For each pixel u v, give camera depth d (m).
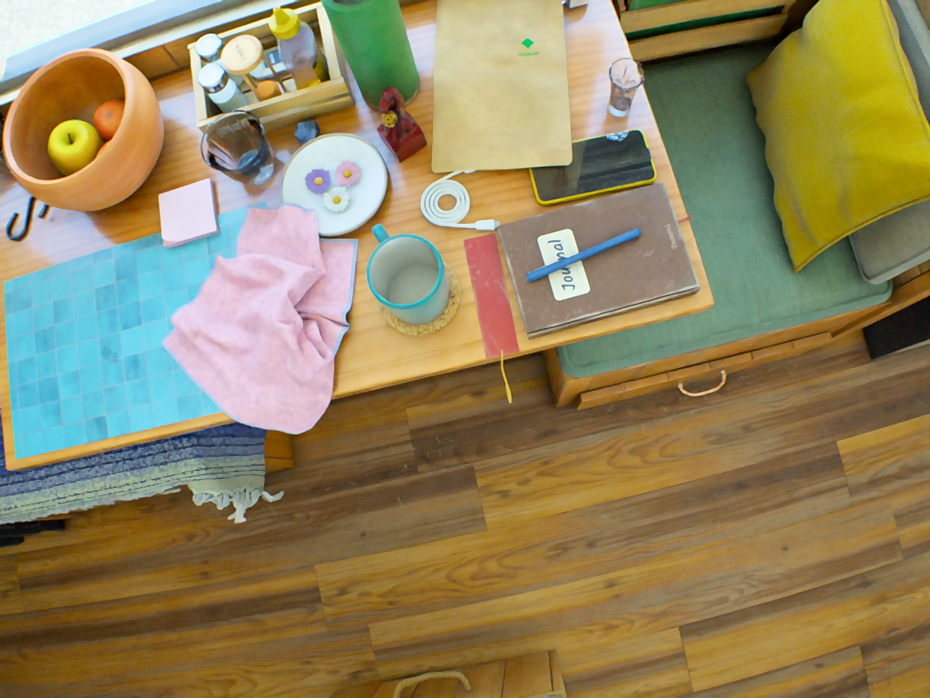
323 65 0.831
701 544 1.429
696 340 1.054
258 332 0.810
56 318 0.860
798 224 0.995
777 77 0.968
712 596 1.405
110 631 1.508
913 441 1.420
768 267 1.052
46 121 0.851
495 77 0.861
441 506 1.497
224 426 1.164
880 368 1.459
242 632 1.482
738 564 1.412
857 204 0.857
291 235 0.821
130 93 0.769
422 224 0.835
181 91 0.909
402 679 1.369
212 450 1.123
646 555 1.436
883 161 0.792
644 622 1.409
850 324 1.252
